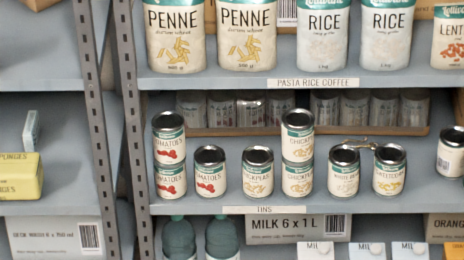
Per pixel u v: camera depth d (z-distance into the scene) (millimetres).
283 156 2744
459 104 2950
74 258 3192
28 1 2756
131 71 2539
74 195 2832
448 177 2839
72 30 2697
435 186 2827
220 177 2774
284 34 2667
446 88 3113
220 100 2918
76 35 2682
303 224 3186
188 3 2458
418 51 2606
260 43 2509
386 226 3276
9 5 2780
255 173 2750
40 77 2565
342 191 2782
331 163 2748
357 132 2967
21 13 2754
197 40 2508
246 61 2541
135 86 2565
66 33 2688
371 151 2929
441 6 2471
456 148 2777
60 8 2766
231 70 2569
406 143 2949
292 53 2611
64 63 2602
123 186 3388
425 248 2956
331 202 2793
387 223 3285
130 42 2489
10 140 2992
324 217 3171
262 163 2746
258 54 2527
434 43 2520
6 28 2709
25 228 3120
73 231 3125
